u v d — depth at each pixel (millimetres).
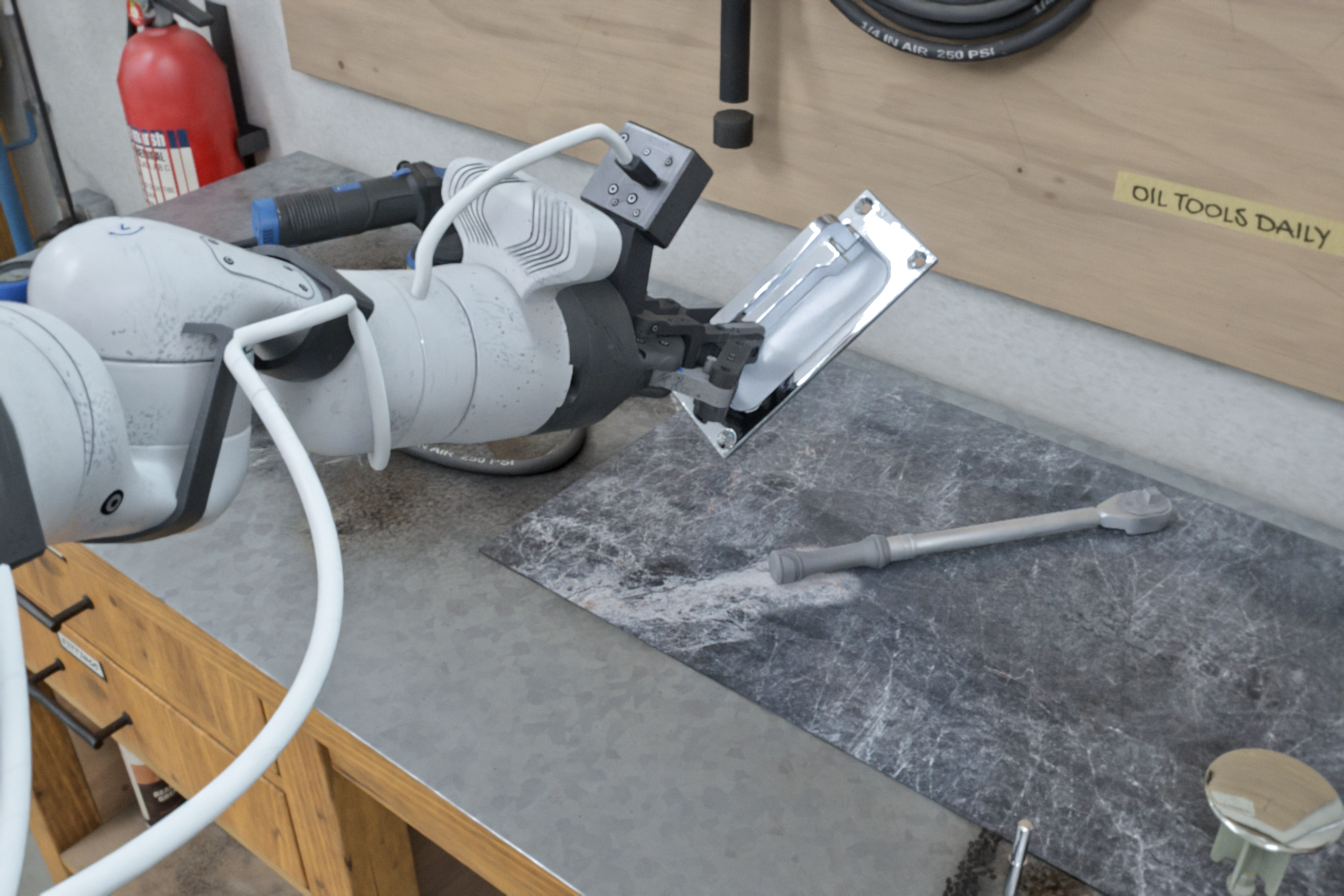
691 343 634
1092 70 965
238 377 395
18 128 2159
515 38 1322
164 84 1580
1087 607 923
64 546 1024
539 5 1281
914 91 1065
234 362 399
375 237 1425
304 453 365
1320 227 912
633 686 863
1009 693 854
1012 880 716
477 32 1352
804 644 893
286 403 487
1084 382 1110
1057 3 932
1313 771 699
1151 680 863
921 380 1177
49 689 1533
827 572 956
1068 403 1129
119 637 1095
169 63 1578
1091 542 983
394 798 901
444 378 496
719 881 736
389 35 1440
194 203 1503
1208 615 915
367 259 1381
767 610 922
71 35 1914
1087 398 1115
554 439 1102
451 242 1303
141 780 1598
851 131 1121
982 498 1029
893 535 991
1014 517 1008
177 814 244
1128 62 945
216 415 409
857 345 1247
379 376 461
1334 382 955
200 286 409
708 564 964
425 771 803
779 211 1209
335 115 1599
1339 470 1003
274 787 1028
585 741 823
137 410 406
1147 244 999
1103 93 967
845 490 1038
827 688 859
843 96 1110
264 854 1111
